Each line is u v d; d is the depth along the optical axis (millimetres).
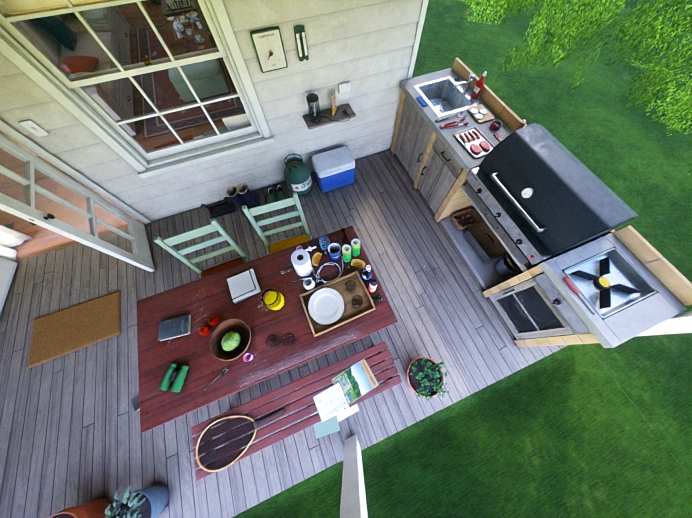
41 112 1677
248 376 1495
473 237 2515
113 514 1618
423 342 2268
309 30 1844
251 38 1756
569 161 1586
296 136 2592
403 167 3166
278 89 2118
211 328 1614
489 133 2152
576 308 1540
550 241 1626
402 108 2654
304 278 1750
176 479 1863
